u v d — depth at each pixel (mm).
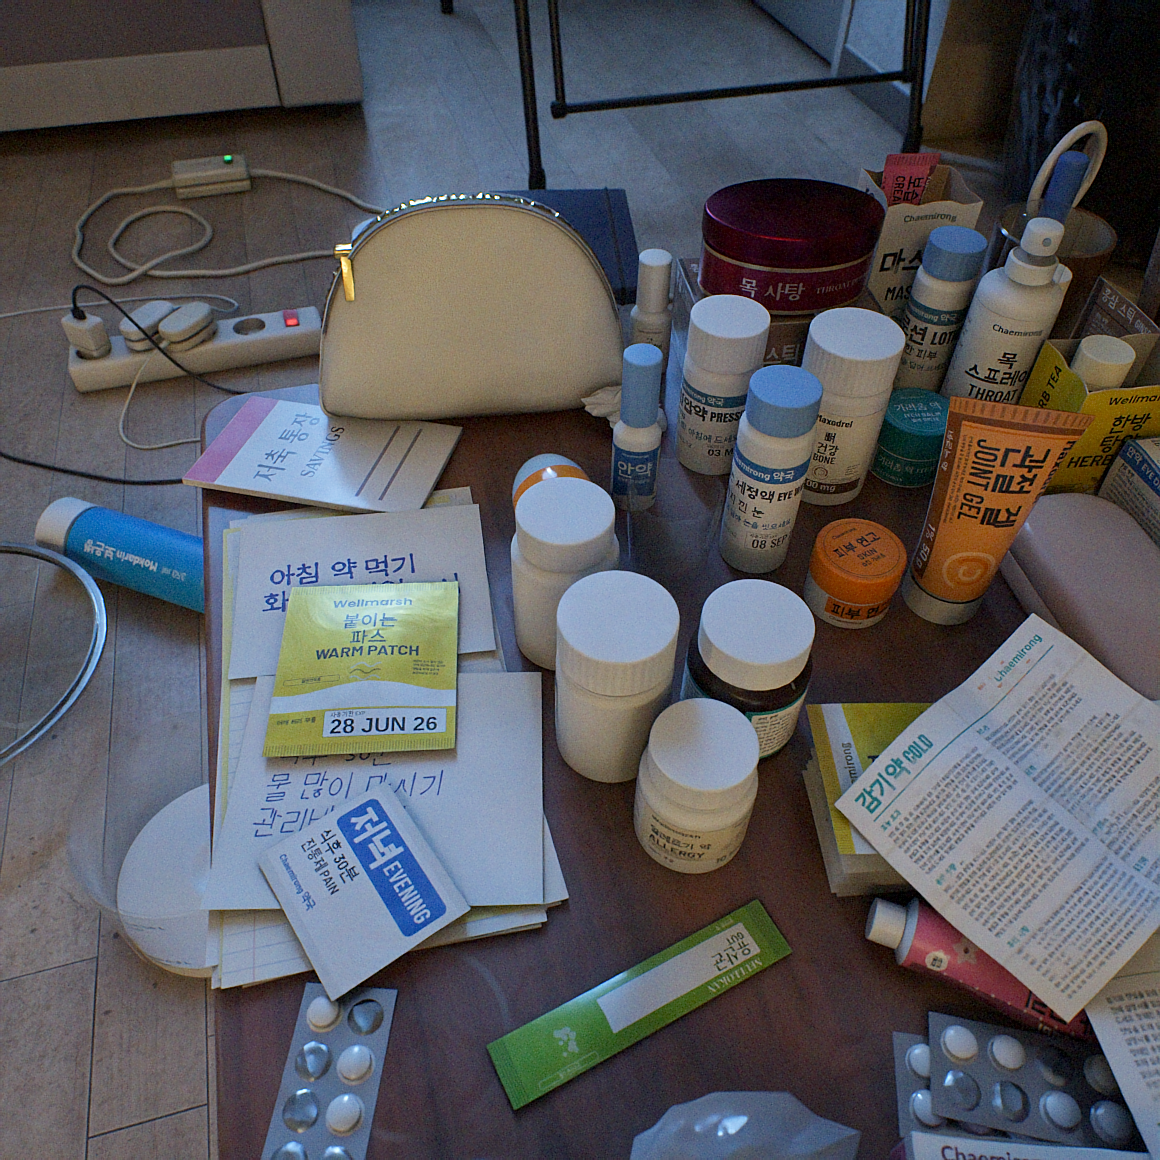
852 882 382
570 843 407
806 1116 338
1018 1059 341
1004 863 351
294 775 423
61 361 1190
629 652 367
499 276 541
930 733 379
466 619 485
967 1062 344
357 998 362
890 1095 343
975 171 1586
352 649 460
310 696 444
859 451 524
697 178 1555
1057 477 528
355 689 445
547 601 432
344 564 506
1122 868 351
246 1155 327
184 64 1547
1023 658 404
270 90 1608
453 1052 350
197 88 1576
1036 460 425
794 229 546
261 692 450
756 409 445
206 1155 610
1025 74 1336
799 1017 360
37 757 806
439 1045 352
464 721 443
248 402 603
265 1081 343
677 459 579
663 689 391
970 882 353
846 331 496
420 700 444
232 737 437
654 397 492
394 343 549
